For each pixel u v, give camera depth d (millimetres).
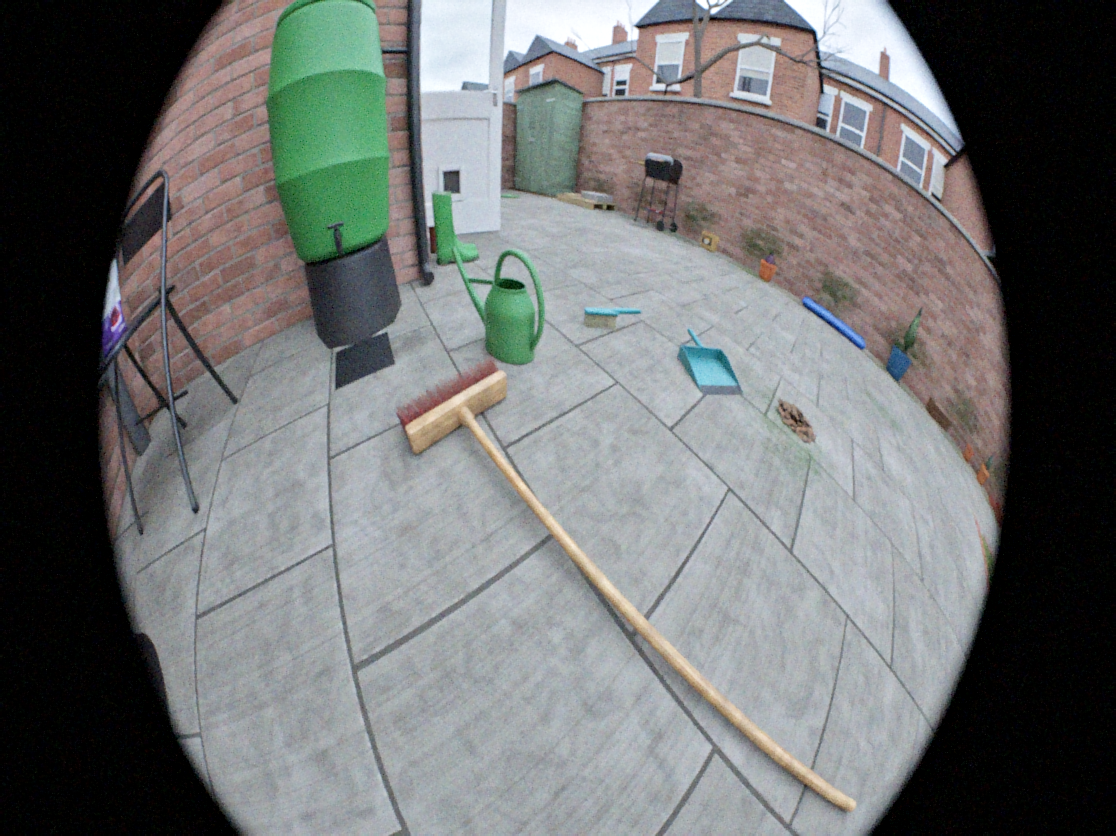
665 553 523
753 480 666
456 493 576
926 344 1329
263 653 261
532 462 659
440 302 1228
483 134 1893
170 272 418
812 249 2369
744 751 263
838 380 1237
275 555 386
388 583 423
